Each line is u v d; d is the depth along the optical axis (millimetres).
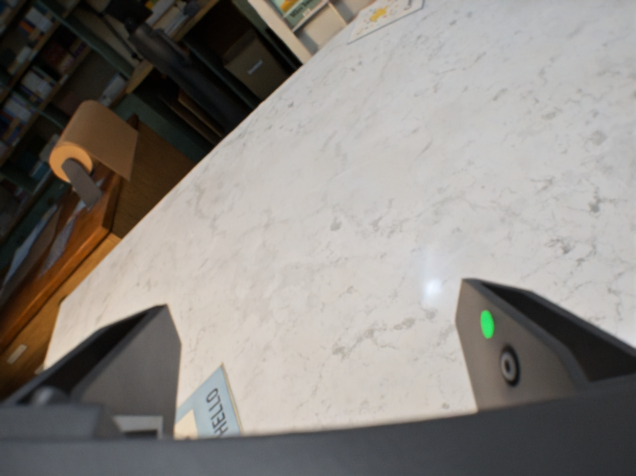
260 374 451
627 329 251
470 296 91
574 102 372
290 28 1176
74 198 1586
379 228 455
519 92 426
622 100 338
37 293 1185
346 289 438
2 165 3086
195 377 522
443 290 362
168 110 2940
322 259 488
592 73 375
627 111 329
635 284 261
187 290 656
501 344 76
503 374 75
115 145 1366
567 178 338
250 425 420
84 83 3017
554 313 78
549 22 451
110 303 842
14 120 2848
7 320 1296
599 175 319
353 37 769
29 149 3149
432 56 569
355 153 561
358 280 434
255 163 744
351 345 394
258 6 1122
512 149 393
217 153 895
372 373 363
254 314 514
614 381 62
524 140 389
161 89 2864
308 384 402
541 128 383
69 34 2719
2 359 1297
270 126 791
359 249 458
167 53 2071
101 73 3009
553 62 416
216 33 3057
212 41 3085
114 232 1140
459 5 597
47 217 1808
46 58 2768
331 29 1209
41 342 1295
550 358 59
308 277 487
